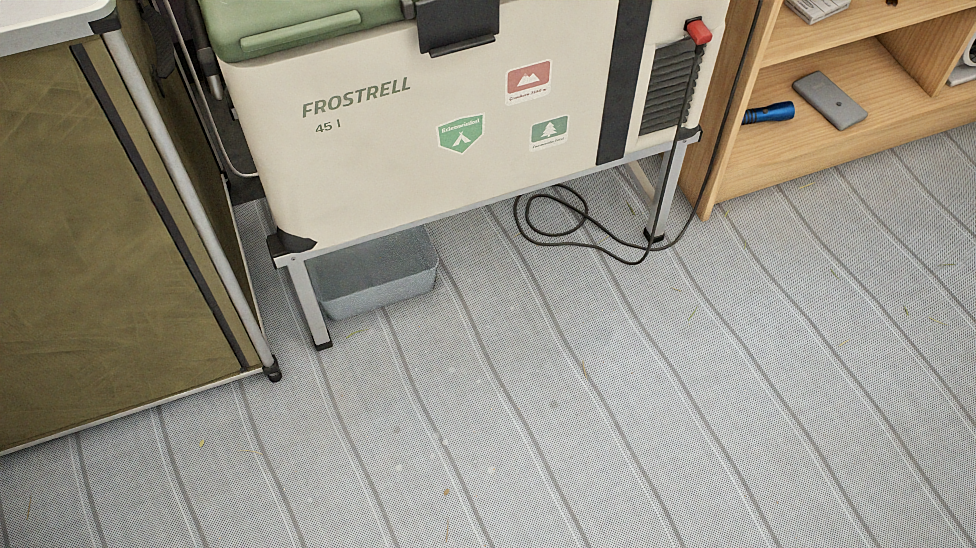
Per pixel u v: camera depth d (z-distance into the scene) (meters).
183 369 1.365
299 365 1.497
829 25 1.419
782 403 1.447
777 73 1.697
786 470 1.383
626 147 1.315
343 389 1.470
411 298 1.570
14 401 1.274
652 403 1.449
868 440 1.409
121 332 1.236
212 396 1.466
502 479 1.380
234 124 1.814
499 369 1.488
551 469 1.388
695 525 1.335
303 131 1.051
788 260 1.606
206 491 1.374
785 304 1.554
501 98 1.129
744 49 1.304
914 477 1.374
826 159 1.699
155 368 1.337
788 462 1.390
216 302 1.257
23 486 1.382
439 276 1.596
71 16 0.808
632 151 1.331
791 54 1.387
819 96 1.638
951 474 1.376
